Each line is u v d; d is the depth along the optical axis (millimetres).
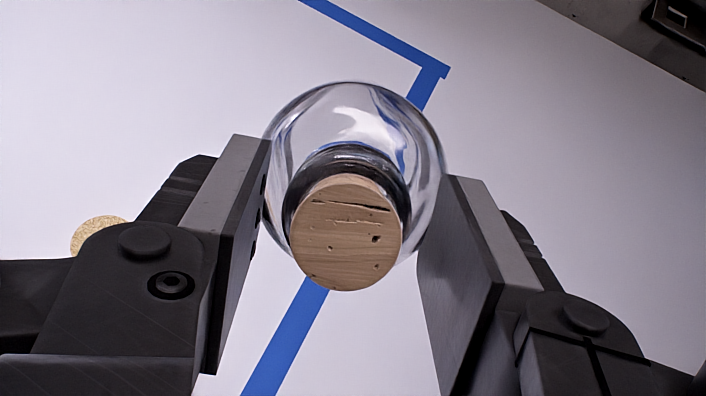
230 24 635
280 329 472
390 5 722
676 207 666
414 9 730
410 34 703
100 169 506
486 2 777
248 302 478
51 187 486
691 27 820
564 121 693
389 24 703
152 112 550
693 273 620
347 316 494
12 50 546
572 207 625
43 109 522
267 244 509
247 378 446
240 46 622
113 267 51
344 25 681
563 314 58
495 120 664
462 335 72
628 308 574
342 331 485
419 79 666
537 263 80
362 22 692
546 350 53
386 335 494
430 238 99
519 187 620
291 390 450
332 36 667
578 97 723
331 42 661
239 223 66
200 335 62
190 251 56
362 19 695
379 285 517
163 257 54
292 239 72
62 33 571
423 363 489
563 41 776
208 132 554
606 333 58
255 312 475
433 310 88
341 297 501
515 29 762
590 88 739
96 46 573
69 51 562
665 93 774
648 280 599
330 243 71
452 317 78
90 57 565
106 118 534
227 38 623
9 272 55
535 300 61
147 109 550
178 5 630
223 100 579
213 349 70
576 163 661
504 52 732
